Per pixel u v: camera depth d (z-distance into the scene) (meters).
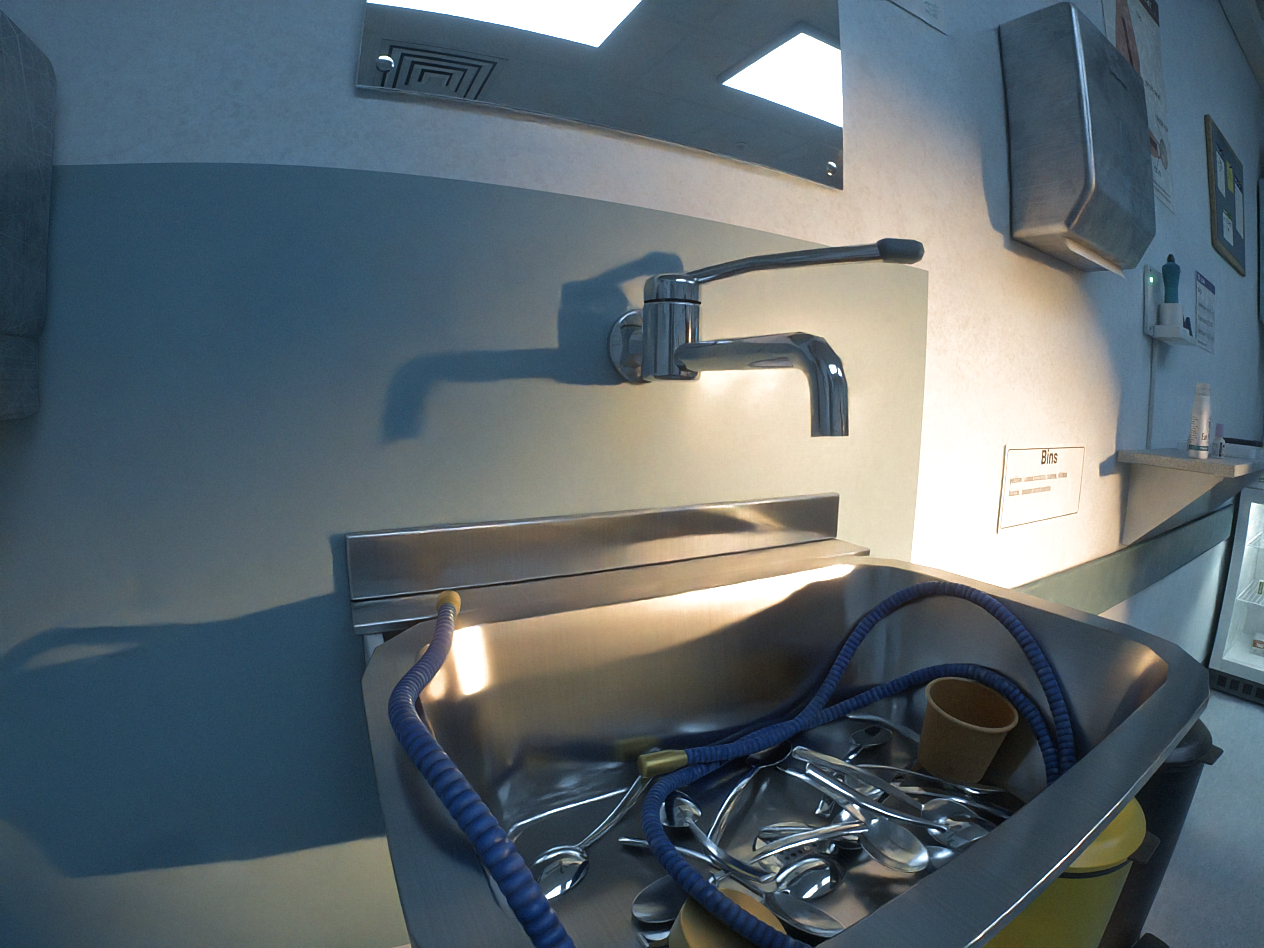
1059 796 0.207
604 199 0.486
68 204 0.301
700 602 0.477
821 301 0.613
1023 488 0.862
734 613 0.491
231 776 0.402
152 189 0.328
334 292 0.399
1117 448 1.048
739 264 0.453
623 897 0.326
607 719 0.432
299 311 0.390
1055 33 0.644
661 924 0.306
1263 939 0.831
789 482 0.624
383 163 0.401
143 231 0.330
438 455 0.452
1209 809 1.189
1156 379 1.108
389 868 0.472
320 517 0.416
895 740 0.493
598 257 0.491
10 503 0.307
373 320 0.415
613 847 0.370
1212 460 0.918
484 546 0.465
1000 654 0.444
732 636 0.489
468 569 0.462
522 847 0.366
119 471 0.345
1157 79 1.071
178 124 0.328
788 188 0.575
